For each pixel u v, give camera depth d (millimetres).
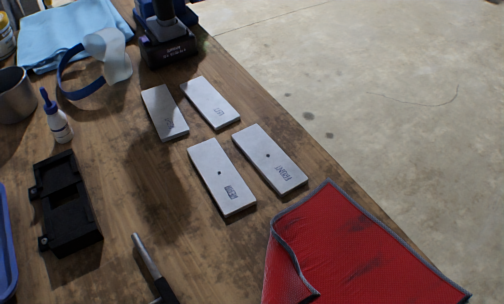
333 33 2552
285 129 632
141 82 730
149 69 760
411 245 476
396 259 461
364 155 1774
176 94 701
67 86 730
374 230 493
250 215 517
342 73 2227
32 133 636
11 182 557
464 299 416
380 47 2430
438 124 1914
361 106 2018
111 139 622
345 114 1975
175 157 592
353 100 2053
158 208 526
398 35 2544
